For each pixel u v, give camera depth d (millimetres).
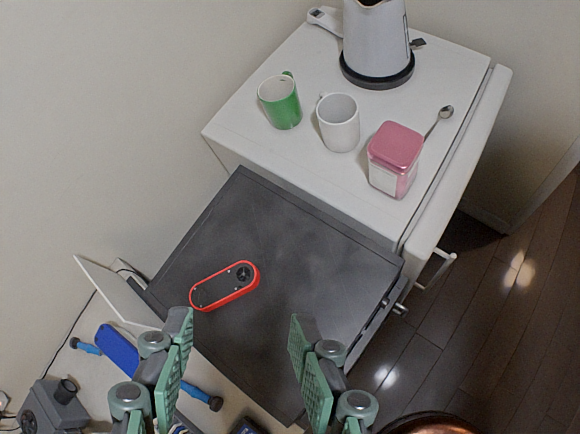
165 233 904
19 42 382
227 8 680
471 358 1131
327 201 626
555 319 1075
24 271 575
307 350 154
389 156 500
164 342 139
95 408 638
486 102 625
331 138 618
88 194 641
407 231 579
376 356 1241
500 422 989
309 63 785
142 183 754
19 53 391
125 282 731
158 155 753
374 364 1230
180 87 704
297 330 169
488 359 1108
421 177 595
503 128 860
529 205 1031
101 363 681
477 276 1251
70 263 674
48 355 715
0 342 572
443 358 1164
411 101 667
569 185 1262
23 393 677
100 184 656
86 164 604
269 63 821
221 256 556
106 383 658
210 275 547
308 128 703
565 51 525
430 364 1170
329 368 136
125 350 596
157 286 564
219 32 703
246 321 501
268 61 825
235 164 822
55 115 500
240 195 594
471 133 607
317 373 131
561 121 676
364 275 484
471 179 1175
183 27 622
